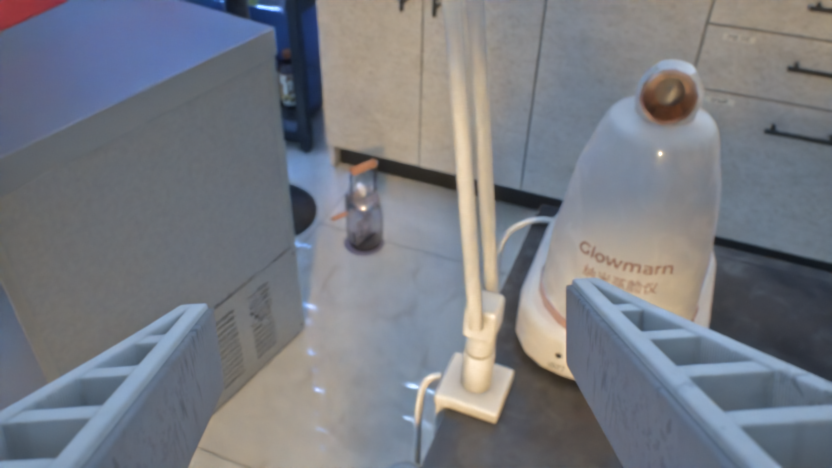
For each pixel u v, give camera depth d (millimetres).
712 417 62
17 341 1104
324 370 1676
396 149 2193
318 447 1507
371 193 1964
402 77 2035
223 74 1214
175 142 1183
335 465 1473
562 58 1816
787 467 62
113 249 1149
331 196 2240
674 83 447
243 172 1358
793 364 588
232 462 1476
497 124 2002
